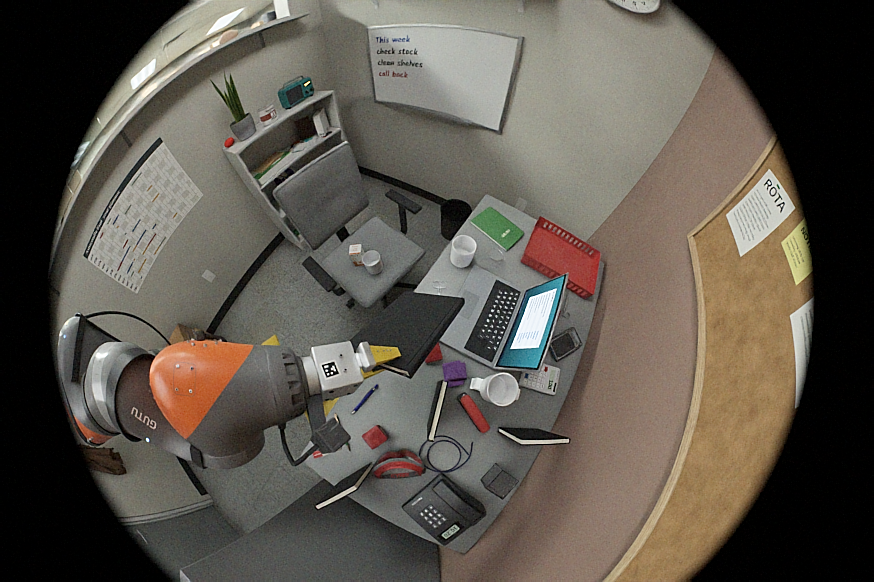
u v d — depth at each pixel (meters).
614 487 0.265
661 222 0.520
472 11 0.475
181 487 0.631
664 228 0.496
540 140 0.986
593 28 0.291
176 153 0.555
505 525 0.465
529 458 0.613
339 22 0.661
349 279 1.143
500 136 1.107
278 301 1.578
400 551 0.513
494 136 1.128
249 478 1.024
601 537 0.187
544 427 0.653
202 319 1.282
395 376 0.720
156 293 0.795
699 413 0.169
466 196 1.699
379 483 0.579
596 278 0.805
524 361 0.589
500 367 0.680
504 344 0.741
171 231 0.776
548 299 0.647
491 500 0.557
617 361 0.528
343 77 1.130
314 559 0.295
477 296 0.815
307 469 1.127
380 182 2.073
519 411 0.678
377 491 0.567
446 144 1.363
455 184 1.652
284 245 1.781
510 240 0.921
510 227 0.948
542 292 0.700
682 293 0.349
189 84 0.330
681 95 0.258
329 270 1.174
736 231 0.160
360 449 0.622
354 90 1.224
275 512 0.940
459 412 0.679
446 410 0.681
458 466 0.609
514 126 1.001
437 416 0.488
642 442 0.278
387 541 0.547
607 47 0.337
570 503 0.340
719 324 0.193
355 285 1.134
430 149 1.470
